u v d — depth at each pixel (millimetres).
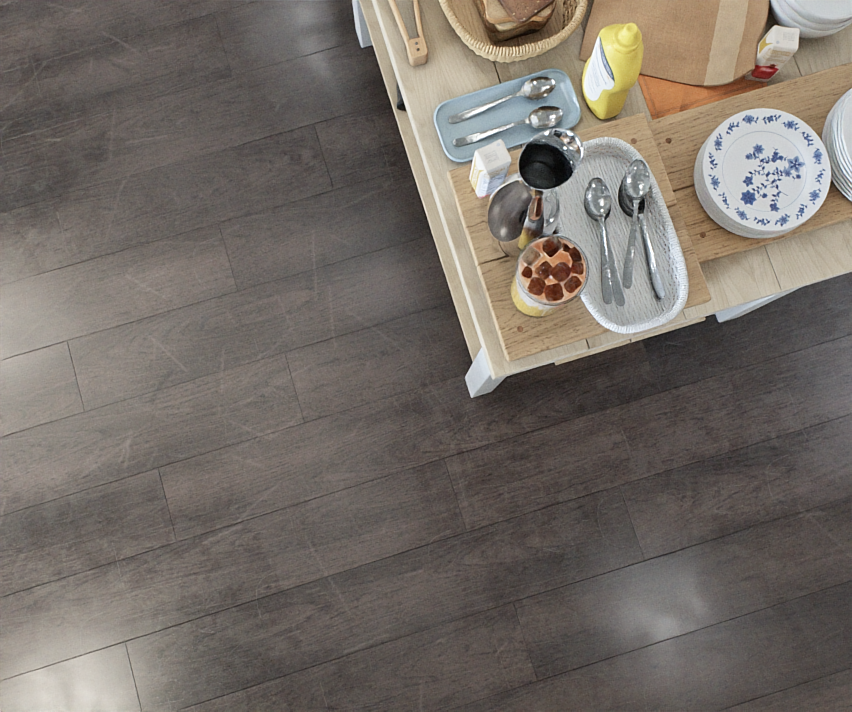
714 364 2026
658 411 2009
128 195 2087
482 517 1972
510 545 1963
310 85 2130
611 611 1941
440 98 1299
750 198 1166
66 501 1978
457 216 1271
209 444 1997
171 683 1918
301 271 2059
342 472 1987
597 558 1959
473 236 1155
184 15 2158
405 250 2068
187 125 2114
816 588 1949
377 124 2115
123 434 2001
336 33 2151
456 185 1166
